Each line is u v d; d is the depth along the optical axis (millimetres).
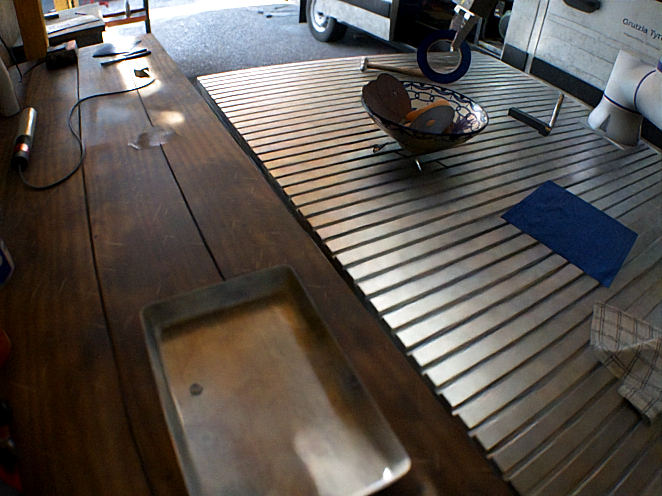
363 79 1336
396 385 471
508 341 592
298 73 1339
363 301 656
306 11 4527
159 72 1168
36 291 522
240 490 367
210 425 414
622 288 694
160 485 362
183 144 841
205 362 471
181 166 777
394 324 604
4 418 326
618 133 1160
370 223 772
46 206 663
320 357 490
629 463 443
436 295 652
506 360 567
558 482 431
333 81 1301
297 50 4238
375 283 662
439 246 739
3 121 923
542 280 710
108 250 597
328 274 595
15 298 508
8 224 621
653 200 950
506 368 556
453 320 616
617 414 501
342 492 374
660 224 868
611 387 535
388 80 1014
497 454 462
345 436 419
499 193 886
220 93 1187
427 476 392
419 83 1061
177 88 1071
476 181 924
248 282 533
